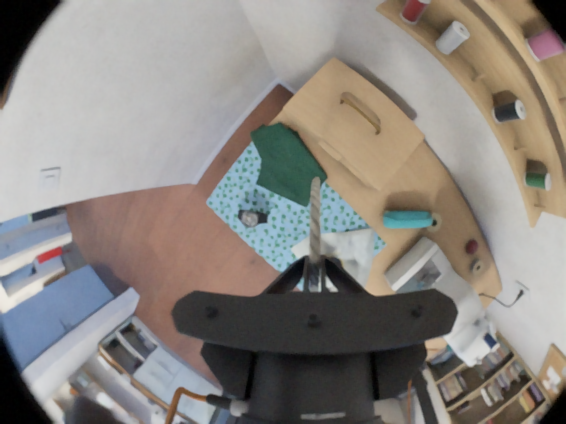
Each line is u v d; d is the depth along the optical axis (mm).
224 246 1430
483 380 748
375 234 536
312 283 135
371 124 340
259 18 448
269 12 383
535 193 162
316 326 56
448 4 82
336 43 378
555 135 71
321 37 390
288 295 71
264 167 522
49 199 279
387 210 519
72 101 207
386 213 482
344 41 348
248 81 890
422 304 54
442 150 430
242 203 562
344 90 354
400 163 374
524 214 237
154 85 454
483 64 123
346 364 58
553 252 157
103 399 691
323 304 63
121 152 534
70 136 268
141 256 1599
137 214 1493
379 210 522
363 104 356
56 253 1593
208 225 1409
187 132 836
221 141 1201
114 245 1651
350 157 385
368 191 514
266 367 62
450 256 521
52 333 647
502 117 140
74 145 302
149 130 599
